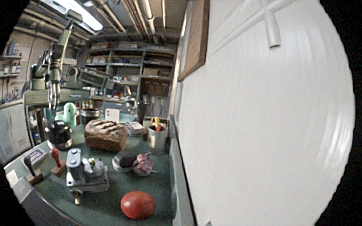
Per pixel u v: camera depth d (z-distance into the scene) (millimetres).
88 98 726
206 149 147
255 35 62
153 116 2568
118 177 242
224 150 101
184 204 138
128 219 131
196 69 270
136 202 128
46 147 204
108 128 335
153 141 388
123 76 2202
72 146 292
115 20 1076
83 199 131
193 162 192
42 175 99
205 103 180
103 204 144
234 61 99
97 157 294
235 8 83
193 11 314
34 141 754
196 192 143
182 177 207
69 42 1534
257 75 66
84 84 2068
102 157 303
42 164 133
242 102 84
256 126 64
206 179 124
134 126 544
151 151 397
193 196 150
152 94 2341
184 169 248
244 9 67
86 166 195
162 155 402
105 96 2038
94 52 1951
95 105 2286
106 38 2010
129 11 912
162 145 403
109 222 108
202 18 182
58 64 253
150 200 138
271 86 52
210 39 176
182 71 432
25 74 594
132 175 266
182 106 432
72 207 94
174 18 1310
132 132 510
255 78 68
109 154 332
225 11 109
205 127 165
